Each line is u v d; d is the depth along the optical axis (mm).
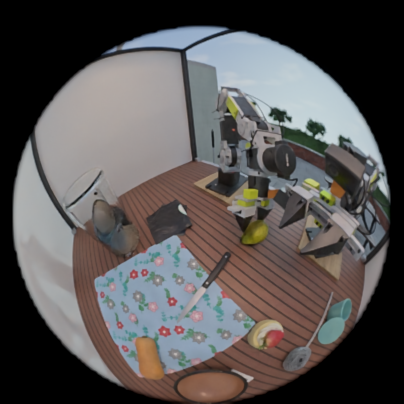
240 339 158
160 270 303
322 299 156
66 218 363
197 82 1110
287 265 275
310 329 106
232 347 144
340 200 87
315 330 93
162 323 196
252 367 82
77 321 104
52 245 191
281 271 267
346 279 145
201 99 1394
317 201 134
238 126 244
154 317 206
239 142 403
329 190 115
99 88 159
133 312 208
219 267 294
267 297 225
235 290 255
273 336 111
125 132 444
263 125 211
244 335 164
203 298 245
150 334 169
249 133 216
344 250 228
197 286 269
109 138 400
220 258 325
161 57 192
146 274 294
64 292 140
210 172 690
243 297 239
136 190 630
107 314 184
